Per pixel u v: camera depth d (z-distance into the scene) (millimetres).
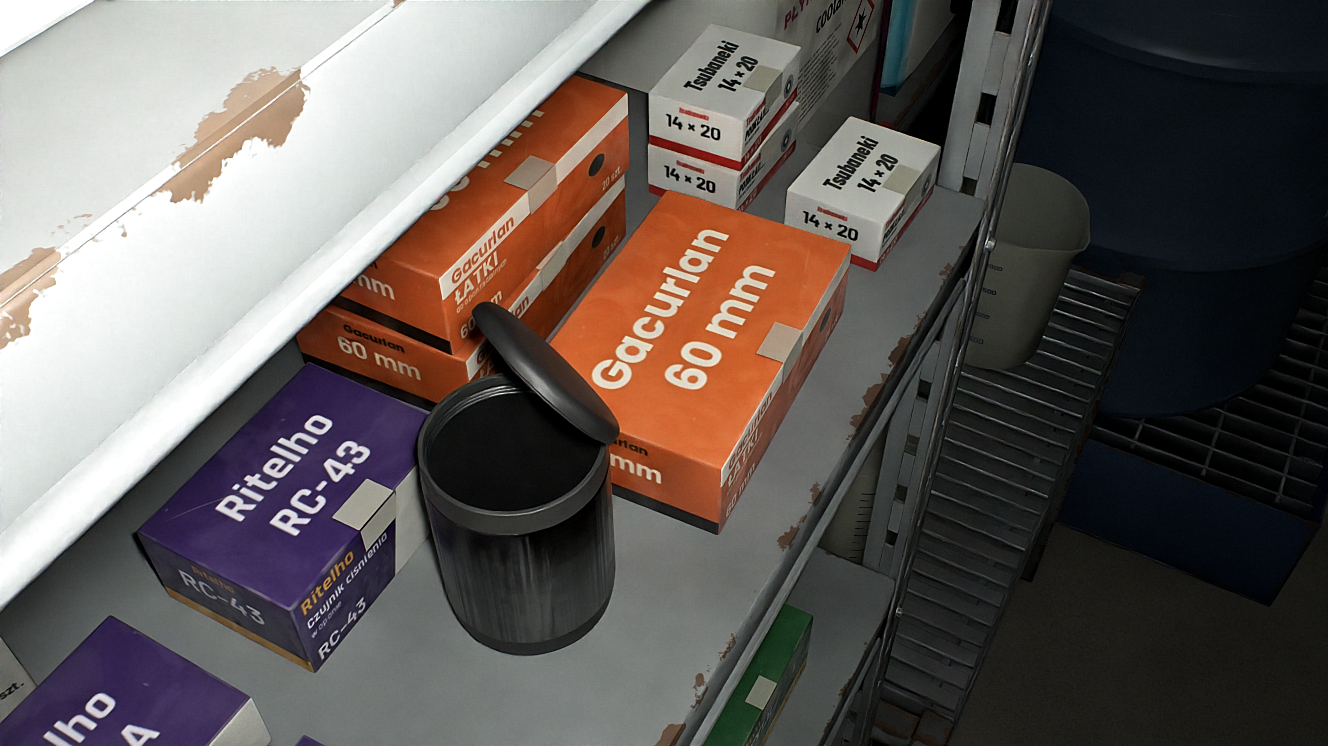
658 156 616
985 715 1794
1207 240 1577
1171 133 1478
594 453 433
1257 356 1796
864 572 885
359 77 153
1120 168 1537
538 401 436
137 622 464
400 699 443
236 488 454
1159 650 1866
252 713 414
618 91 552
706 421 476
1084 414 1409
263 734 425
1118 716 1793
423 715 438
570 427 439
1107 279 1530
